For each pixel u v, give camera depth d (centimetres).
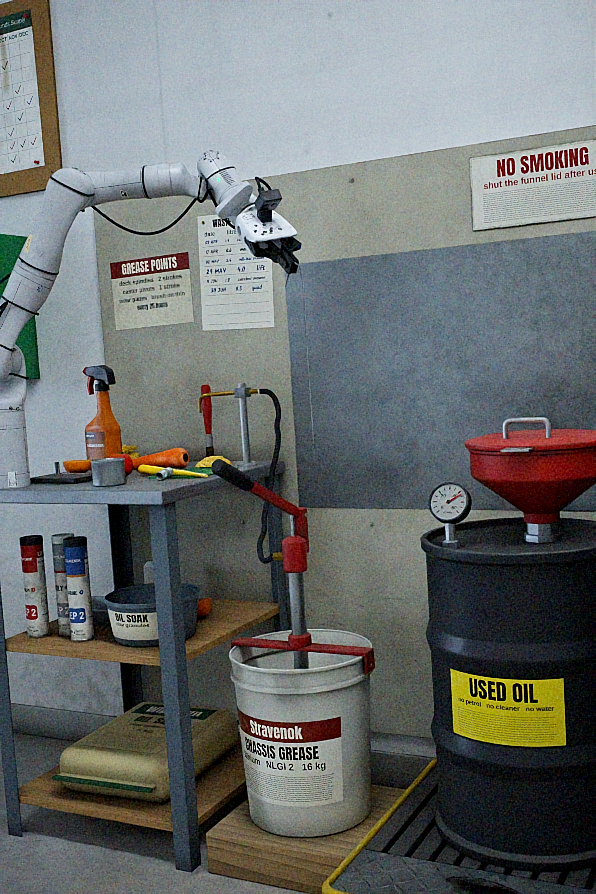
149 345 270.4
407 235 234.8
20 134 282.7
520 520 214.3
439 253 231.6
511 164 221.9
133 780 227.0
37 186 282.0
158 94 262.7
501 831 185.0
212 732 245.3
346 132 240.3
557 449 181.5
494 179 223.9
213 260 258.8
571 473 183.0
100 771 230.5
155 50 261.8
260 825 213.7
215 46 253.8
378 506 244.8
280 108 247.4
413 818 209.3
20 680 305.2
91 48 270.7
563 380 221.8
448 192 229.4
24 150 282.7
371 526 246.2
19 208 287.2
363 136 238.5
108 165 272.0
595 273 216.5
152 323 269.1
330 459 249.3
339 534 250.5
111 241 272.6
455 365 232.5
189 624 227.3
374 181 237.1
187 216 261.0
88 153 274.5
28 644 231.9
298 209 246.6
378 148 237.1
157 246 266.1
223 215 207.2
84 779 229.9
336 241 243.0
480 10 223.2
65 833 237.7
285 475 255.7
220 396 262.0
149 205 265.9
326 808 208.1
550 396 223.4
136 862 221.5
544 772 180.9
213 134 256.5
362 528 247.5
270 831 211.6
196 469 242.0
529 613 179.2
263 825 212.9
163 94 262.0
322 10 239.9
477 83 225.1
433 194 231.0
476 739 186.0
